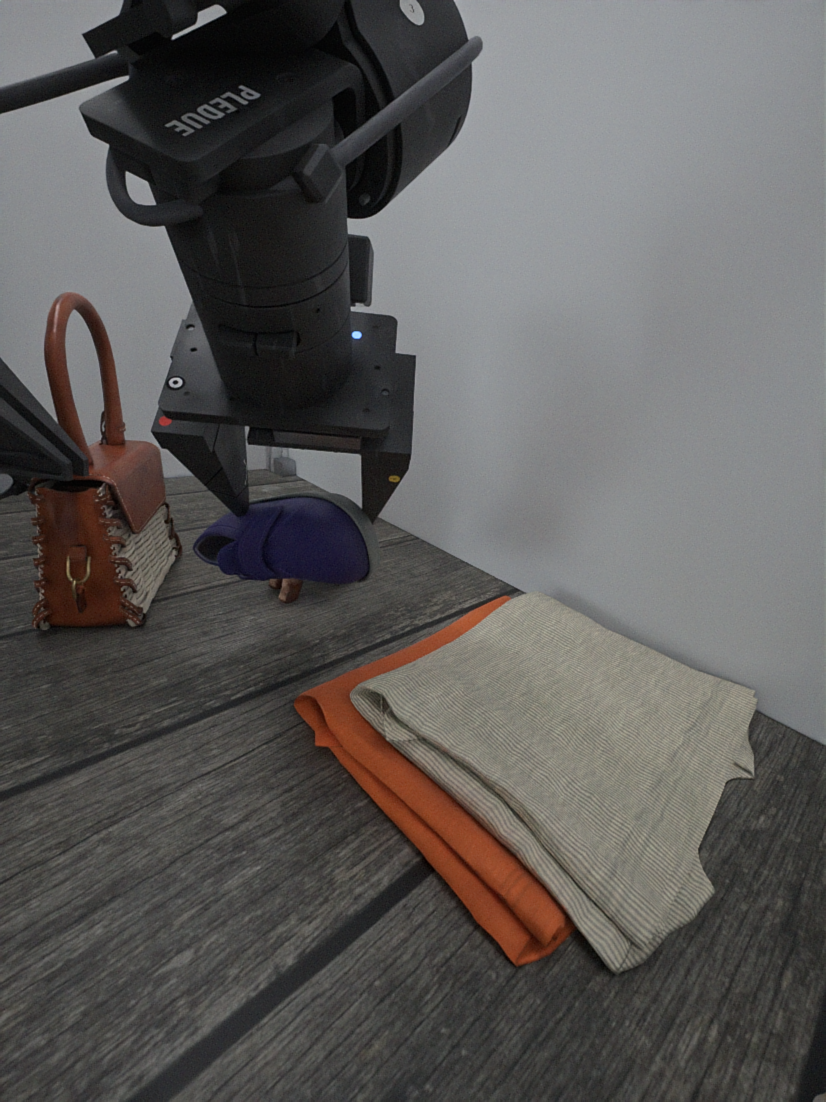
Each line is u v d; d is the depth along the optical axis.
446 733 0.265
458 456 0.545
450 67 0.153
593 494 0.429
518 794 0.232
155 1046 0.165
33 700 0.305
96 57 0.134
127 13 0.120
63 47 0.536
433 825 0.229
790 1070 0.174
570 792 0.253
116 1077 0.157
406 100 0.145
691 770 0.292
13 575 0.444
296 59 0.141
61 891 0.206
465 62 0.158
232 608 0.426
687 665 0.395
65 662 0.340
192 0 0.108
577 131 0.381
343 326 0.196
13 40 0.511
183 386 0.214
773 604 0.341
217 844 0.231
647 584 0.407
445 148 0.202
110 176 0.139
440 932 0.205
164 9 0.105
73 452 0.305
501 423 0.491
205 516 0.626
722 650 0.372
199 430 0.230
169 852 0.225
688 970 0.200
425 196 0.510
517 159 0.424
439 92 0.173
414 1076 0.164
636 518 0.404
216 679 0.339
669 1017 0.185
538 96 0.399
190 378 0.216
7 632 0.365
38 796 0.245
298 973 0.187
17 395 0.297
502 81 0.420
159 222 0.137
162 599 0.429
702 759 0.300
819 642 0.325
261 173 0.132
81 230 0.598
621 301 0.380
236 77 0.134
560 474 0.450
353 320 0.240
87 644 0.361
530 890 0.205
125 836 0.230
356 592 0.475
